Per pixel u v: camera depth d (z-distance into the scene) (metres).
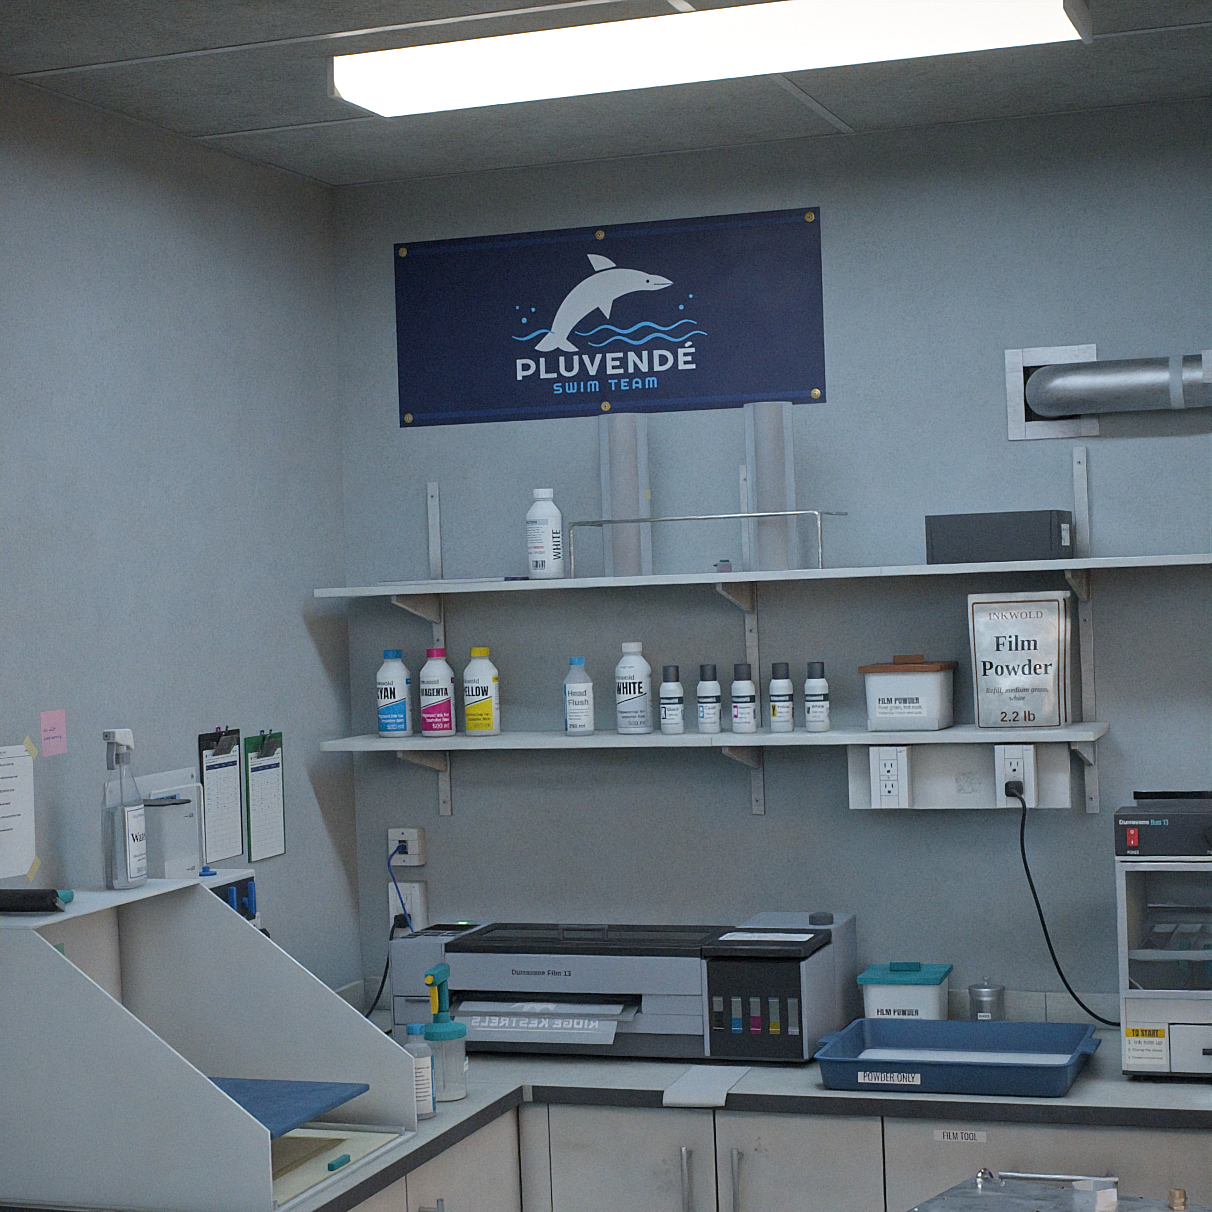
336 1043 3.844
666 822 4.770
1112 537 4.454
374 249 4.962
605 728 4.810
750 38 3.530
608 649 4.804
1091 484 4.466
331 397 4.962
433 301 4.916
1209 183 4.379
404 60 3.714
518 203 4.849
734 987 4.232
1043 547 4.258
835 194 4.622
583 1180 4.147
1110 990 4.474
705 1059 4.313
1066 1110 3.833
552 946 4.345
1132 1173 3.821
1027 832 4.522
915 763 4.378
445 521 4.920
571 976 4.334
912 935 4.603
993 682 4.327
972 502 4.544
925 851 4.590
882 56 3.626
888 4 3.449
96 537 4.049
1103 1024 4.441
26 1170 3.451
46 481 3.905
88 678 4.009
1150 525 4.430
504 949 4.378
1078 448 4.459
